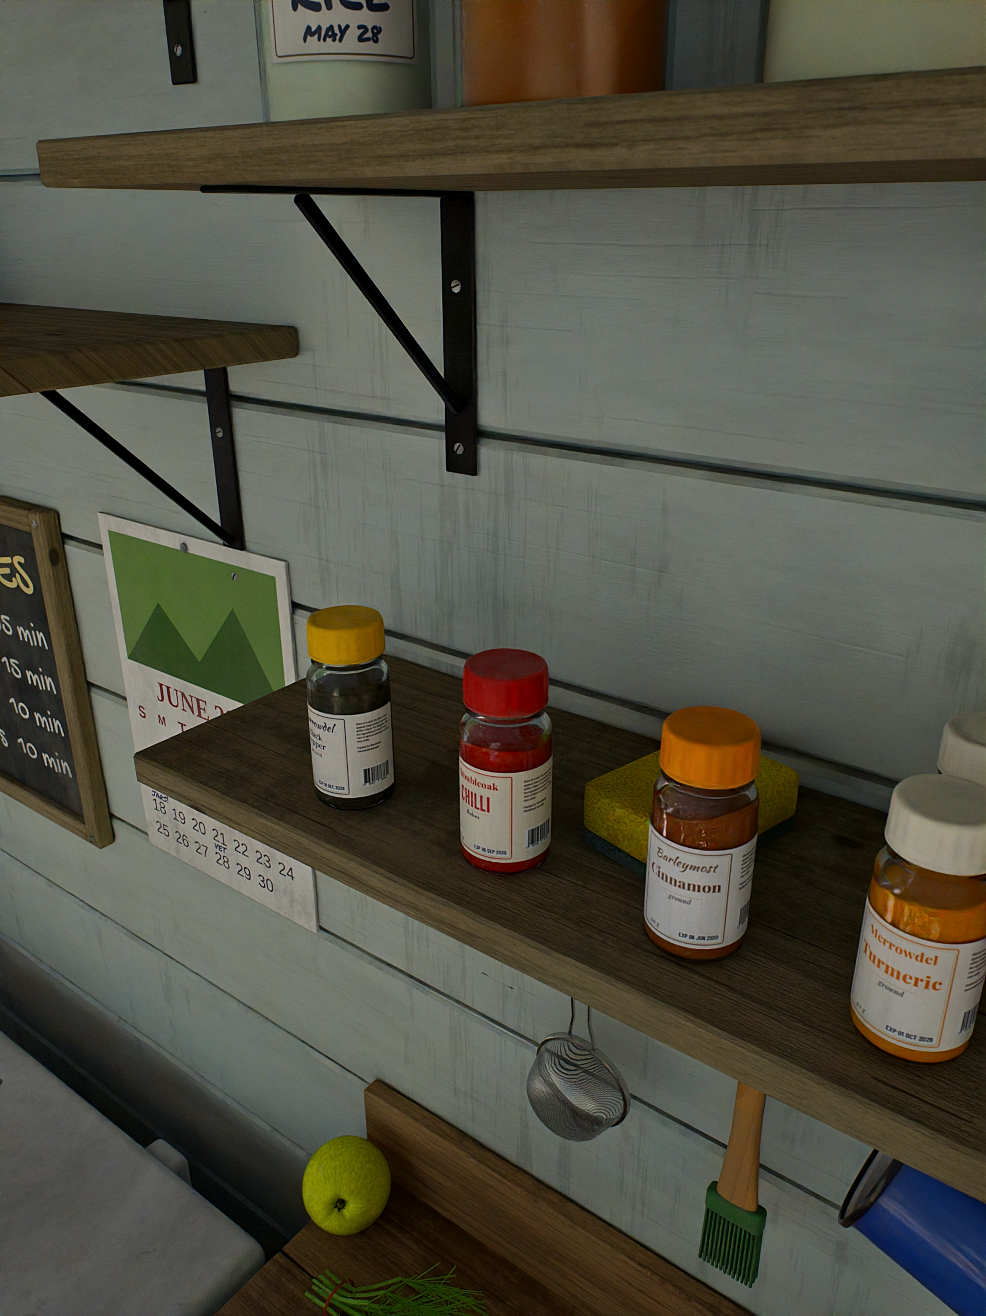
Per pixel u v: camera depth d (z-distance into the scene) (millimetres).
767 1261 702
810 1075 376
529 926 454
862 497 502
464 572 671
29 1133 1052
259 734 624
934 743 516
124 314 778
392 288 633
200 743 613
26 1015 1420
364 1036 919
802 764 568
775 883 483
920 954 358
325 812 542
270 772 581
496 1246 861
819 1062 381
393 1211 901
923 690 511
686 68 486
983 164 289
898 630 509
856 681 531
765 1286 711
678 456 555
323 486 726
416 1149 888
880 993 374
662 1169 737
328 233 510
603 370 563
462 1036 831
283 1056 1019
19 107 799
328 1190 844
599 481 587
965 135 254
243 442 764
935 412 467
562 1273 816
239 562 805
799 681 550
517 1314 816
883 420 482
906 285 458
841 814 539
